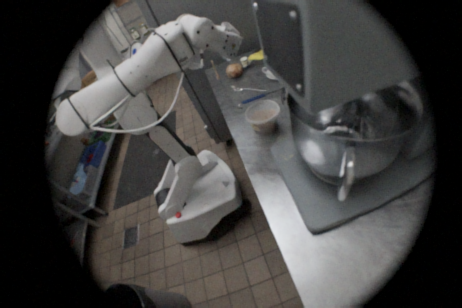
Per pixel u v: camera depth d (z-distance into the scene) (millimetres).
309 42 131
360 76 160
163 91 3489
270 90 781
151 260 1331
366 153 233
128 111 652
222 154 1867
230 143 1890
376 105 353
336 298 285
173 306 877
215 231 1221
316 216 362
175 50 394
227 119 735
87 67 3350
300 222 400
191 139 2189
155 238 1452
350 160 223
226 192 1115
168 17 955
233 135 660
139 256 1378
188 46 415
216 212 1113
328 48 133
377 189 355
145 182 1929
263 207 450
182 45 396
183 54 412
